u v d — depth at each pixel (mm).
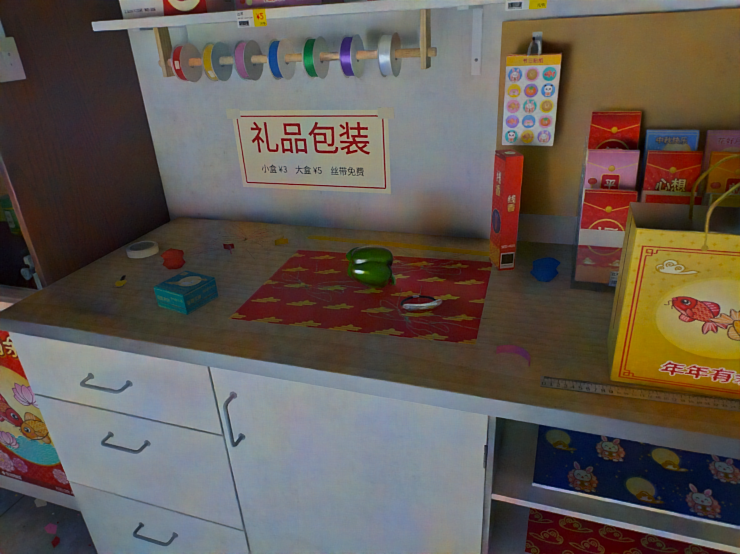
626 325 749
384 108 1260
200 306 1075
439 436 855
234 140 1436
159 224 1580
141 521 1276
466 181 1274
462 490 889
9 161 1135
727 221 750
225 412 952
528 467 944
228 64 1231
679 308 715
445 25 1145
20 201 1167
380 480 944
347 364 870
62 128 1246
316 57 1131
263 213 1505
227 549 1204
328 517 1036
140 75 1446
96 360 1067
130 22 1164
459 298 1047
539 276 1079
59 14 1210
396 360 872
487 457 862
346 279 1152
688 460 929
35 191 1198
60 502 1643
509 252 1128
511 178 1058
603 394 766
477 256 1221
